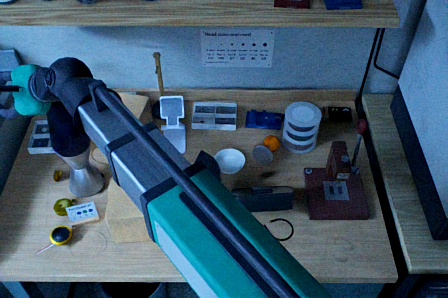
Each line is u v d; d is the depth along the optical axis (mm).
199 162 600
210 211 518
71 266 1082
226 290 487
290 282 493
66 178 1253
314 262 1089
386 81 1440
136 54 1368
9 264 1085
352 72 1414
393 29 1299
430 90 1105
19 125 1369
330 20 1007
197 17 1006
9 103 1298
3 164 1274
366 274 1069
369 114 1387
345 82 1443
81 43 1340
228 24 1016
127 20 1009
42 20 1010
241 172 1267
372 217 1171
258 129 1374
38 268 1079
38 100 832
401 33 1309
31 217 1171
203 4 1040
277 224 1157
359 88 1461
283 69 1407
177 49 1354
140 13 1016
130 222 1056
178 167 561
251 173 1264
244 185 1237
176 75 1426
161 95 1366
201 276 515
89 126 691
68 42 1337
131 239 1110
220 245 522
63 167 1278
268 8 1030
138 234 1096
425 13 1135
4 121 1278
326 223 1159
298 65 1395
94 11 1022
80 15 1011
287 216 1173
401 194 1193
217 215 514
